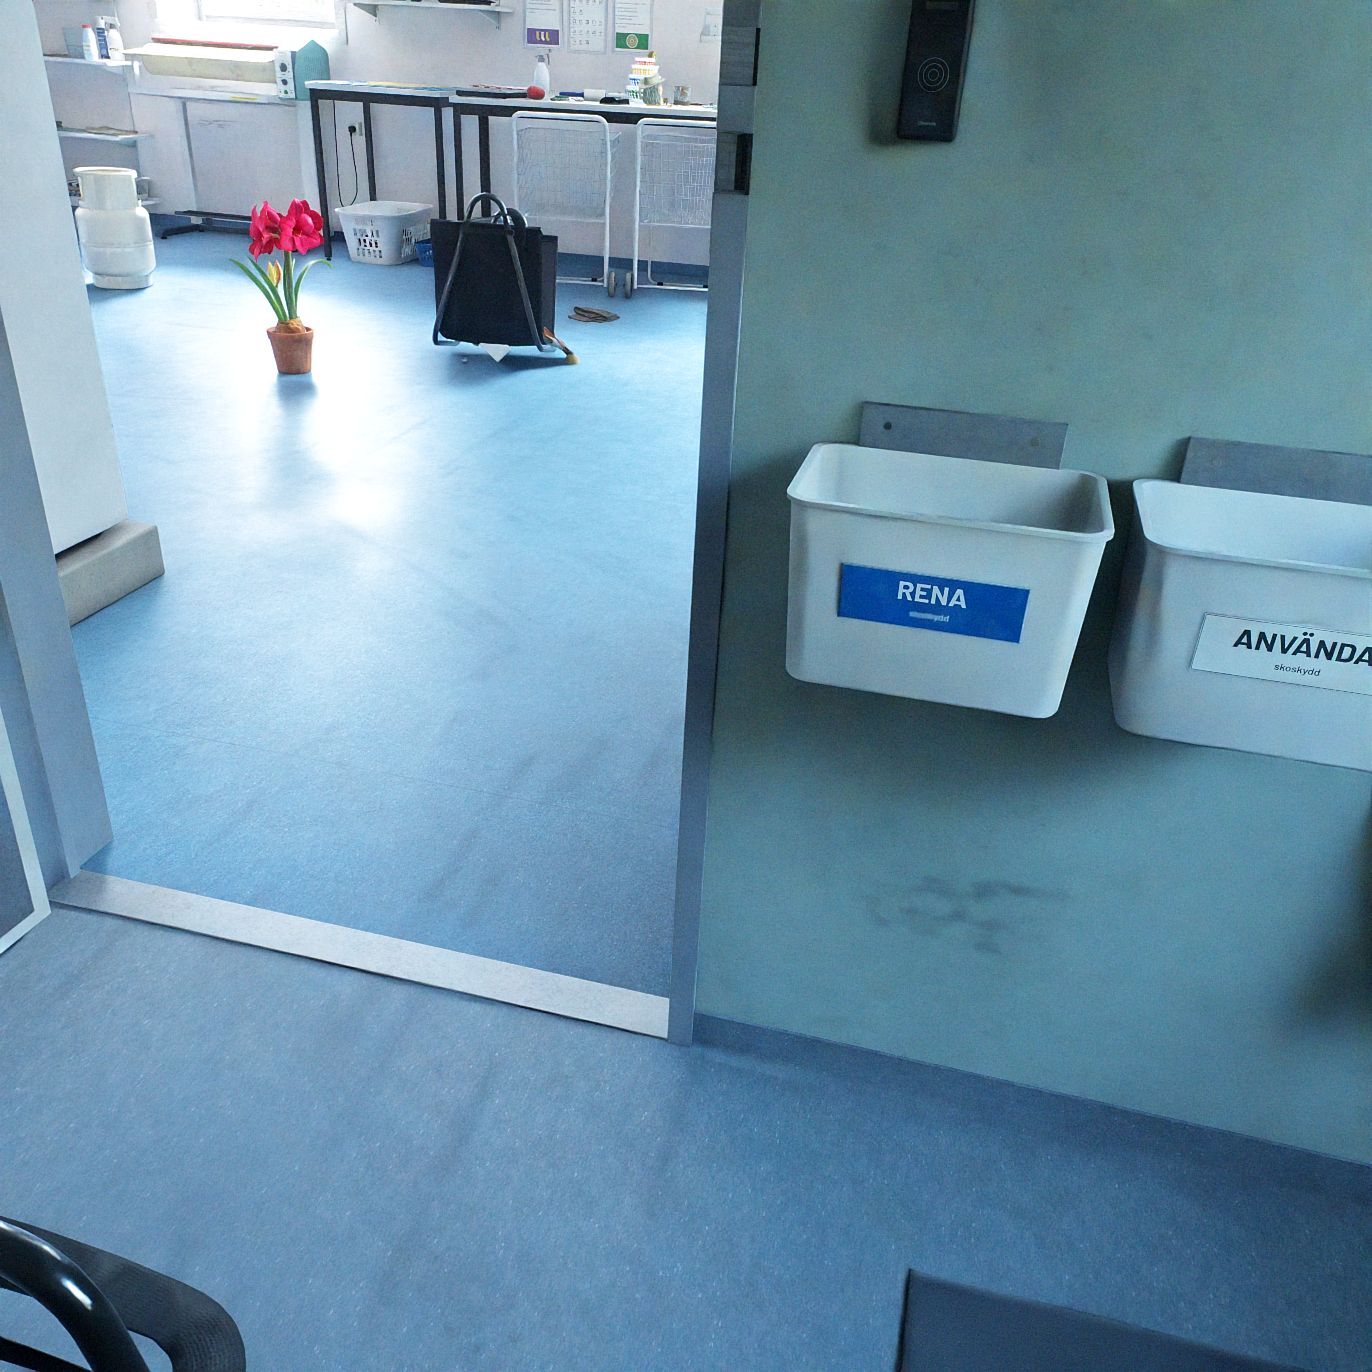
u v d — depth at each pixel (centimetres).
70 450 242.5
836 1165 135.1
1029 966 131.7
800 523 97.6
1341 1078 127.7
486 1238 124.9
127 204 542.1
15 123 217.4
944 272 102.7
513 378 445.1
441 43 648.2
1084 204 97.7
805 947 138.5
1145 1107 136.0
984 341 104.3
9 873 157.2
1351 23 88.3
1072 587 94.0
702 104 607.6
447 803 195.3
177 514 304.9
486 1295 119.3
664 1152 135.5
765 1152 136.2
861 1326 118.2
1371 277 94.9
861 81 98.0
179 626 248.2
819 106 99.6
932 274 103.0
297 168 699.2
